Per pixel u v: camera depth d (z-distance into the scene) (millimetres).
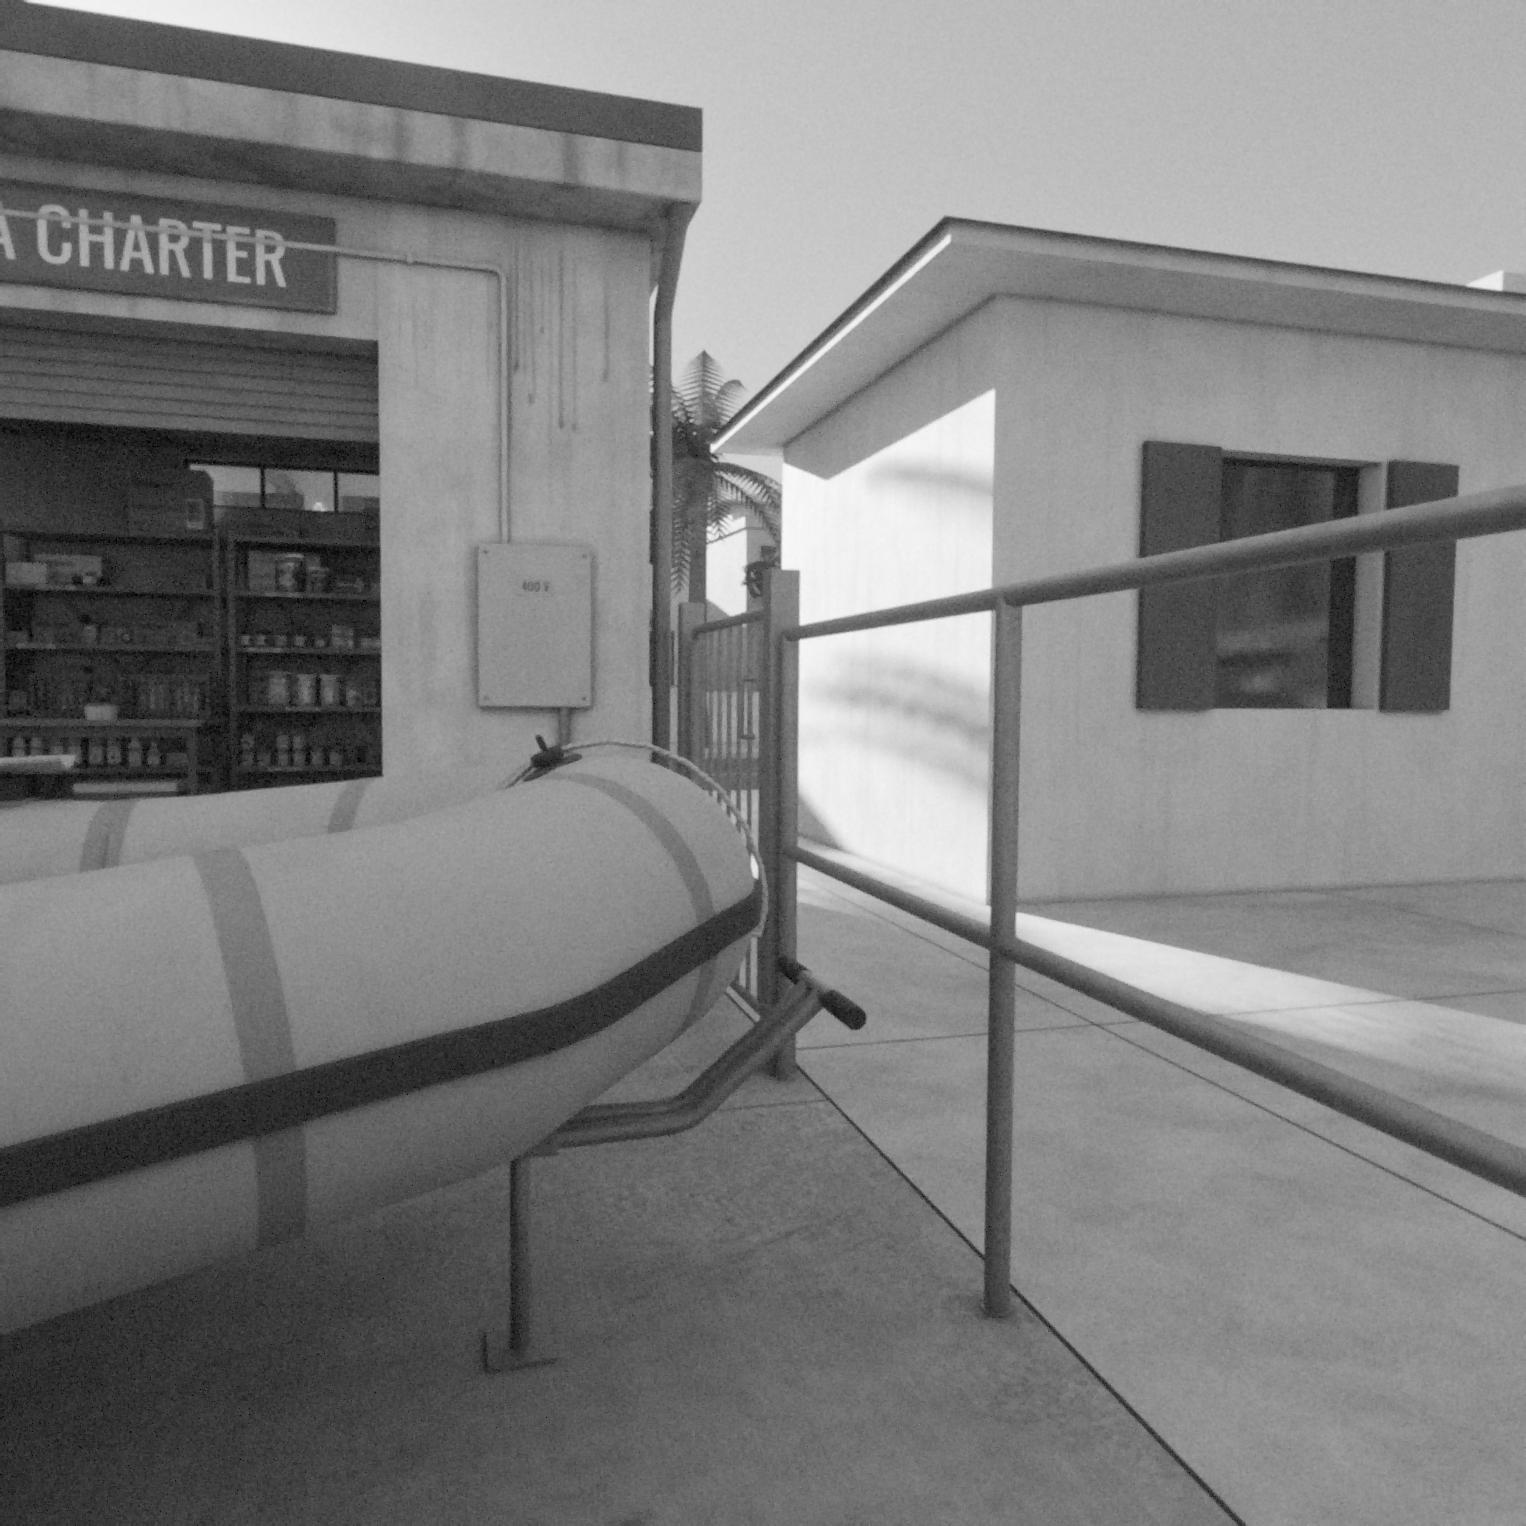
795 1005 1833
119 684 5629
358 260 3703
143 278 3519
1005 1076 1803
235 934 1030
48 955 966
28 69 3166
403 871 1139
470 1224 2125
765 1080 2935
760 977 3030
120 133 3290
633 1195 2253
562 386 3902
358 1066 1028
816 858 2665
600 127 3602
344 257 3690
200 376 3807
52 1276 941
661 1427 1540
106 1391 1612
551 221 3865
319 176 3547
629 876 1318
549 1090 1171
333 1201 1075
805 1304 1853
